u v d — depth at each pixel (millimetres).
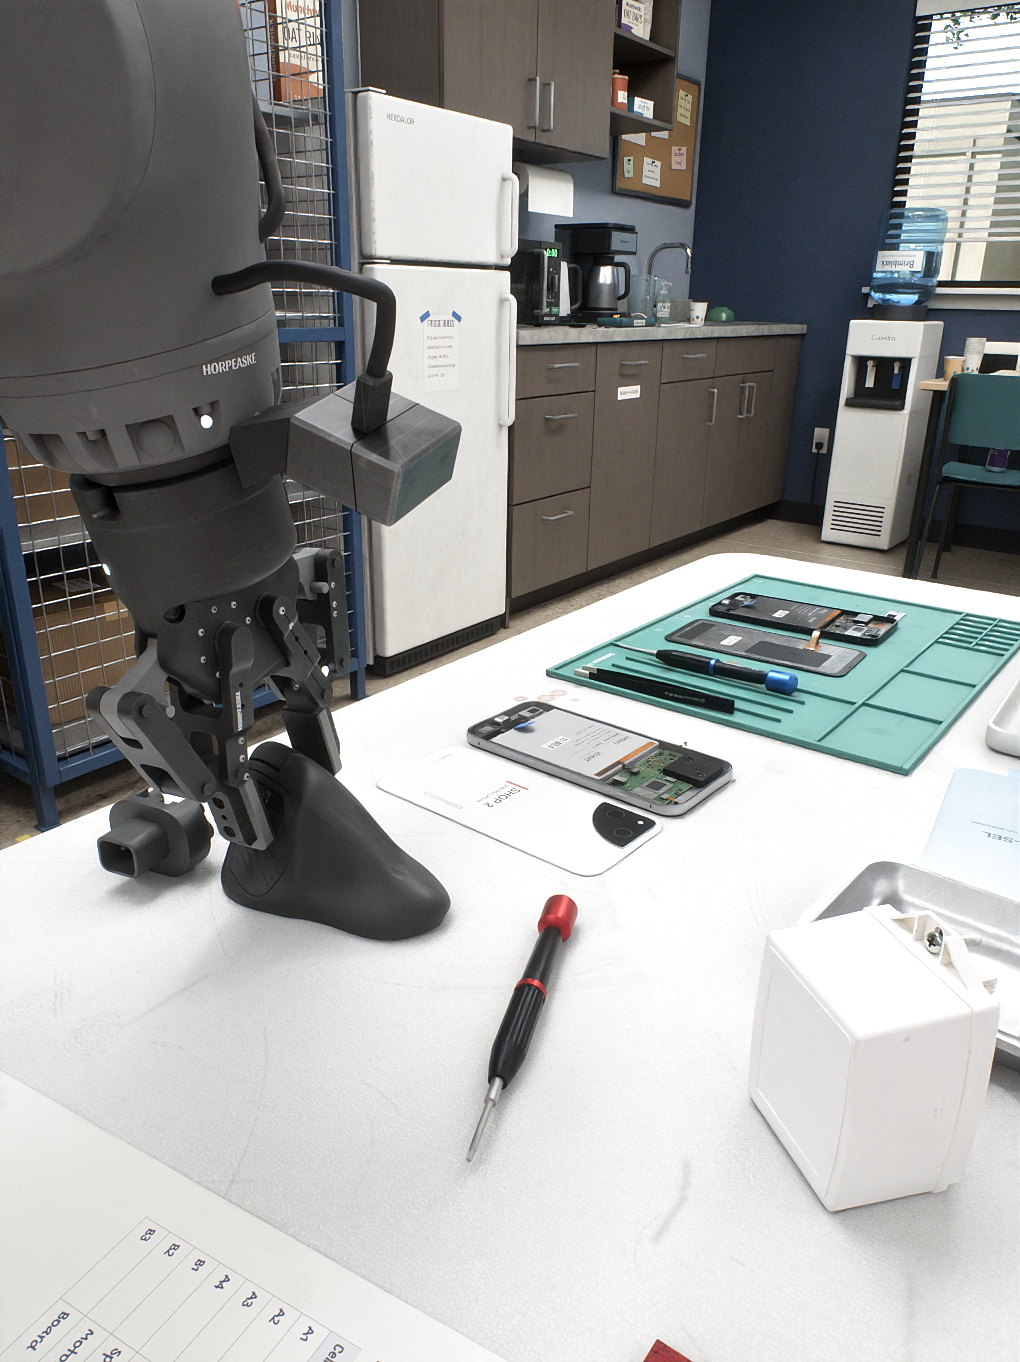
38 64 233
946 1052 282
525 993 373
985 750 615
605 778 560
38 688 1848
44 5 229
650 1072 353
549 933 409
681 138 4438
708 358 3875
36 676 1840
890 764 583
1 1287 272
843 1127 285
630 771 571
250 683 404
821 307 4504
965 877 477
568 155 3411
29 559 2471
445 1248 286
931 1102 287
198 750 417
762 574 1006
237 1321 264
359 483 312
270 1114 332
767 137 4433
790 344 4493
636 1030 373
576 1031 372
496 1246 287
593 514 3446
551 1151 320
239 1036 366
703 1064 357
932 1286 278
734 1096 343
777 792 557
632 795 537
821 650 774
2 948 413
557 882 467
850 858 492
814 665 741
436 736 620
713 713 649
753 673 698
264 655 418
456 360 2666
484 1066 354
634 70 3824
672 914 444
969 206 4091
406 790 548
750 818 529
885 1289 277
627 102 3710
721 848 499
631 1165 315
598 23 3266
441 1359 256
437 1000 387
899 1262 285
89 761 1972
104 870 470
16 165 243
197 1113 332
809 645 781
